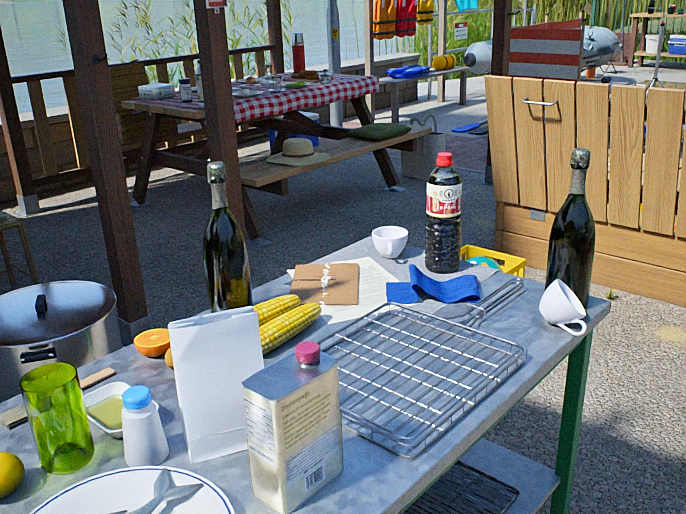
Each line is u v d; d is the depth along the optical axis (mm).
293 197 4609
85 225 4211
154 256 3674
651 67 10535
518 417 2211
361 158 5572
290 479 819
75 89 4536
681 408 2219
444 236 1464
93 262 3623
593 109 2745
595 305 1336
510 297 1384
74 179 5089
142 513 802
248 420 813
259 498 856
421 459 923
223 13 2650
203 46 2674
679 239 2821
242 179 3487
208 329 889
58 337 1746
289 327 1222
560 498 1527
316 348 830
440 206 1440
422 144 4786
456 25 8211
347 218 4156
